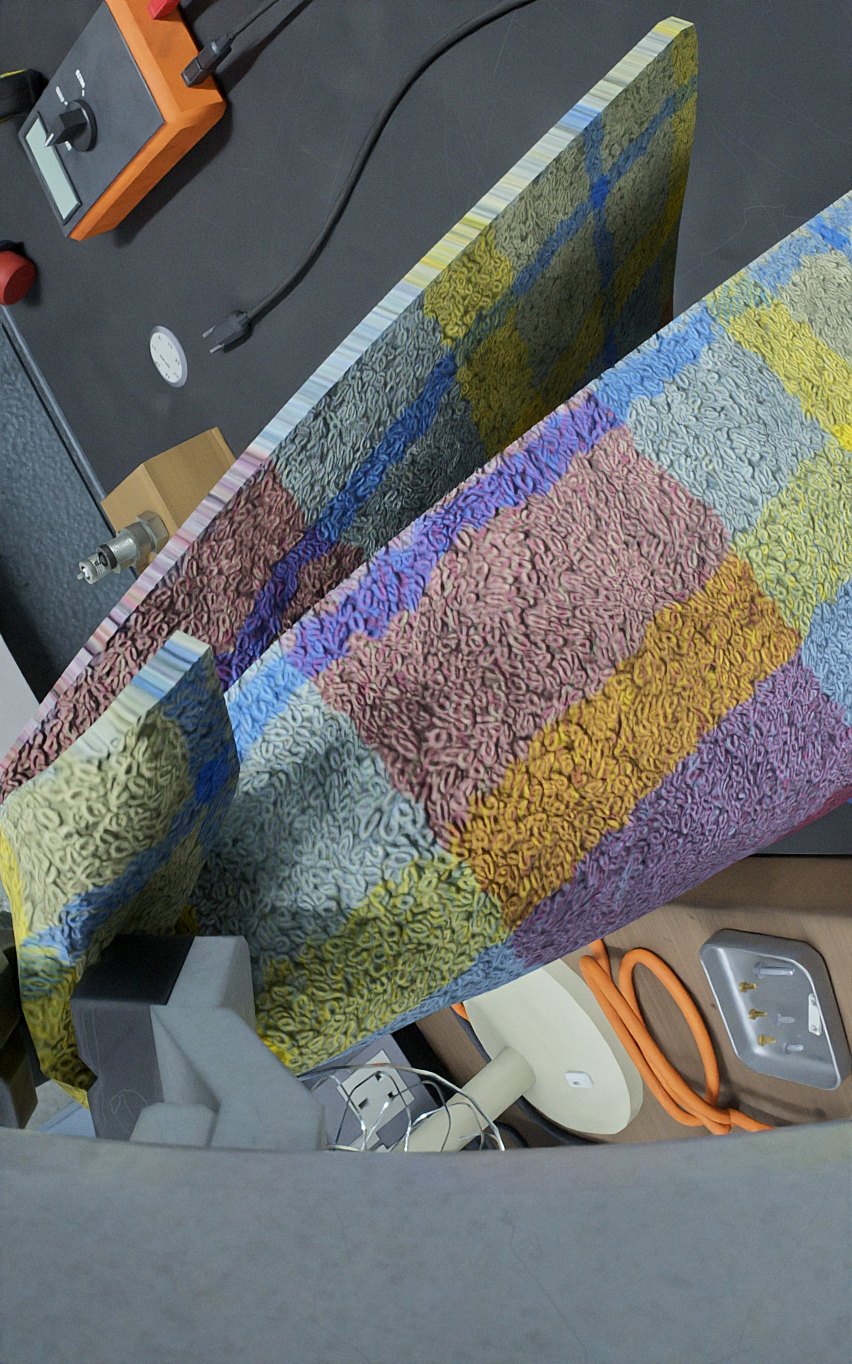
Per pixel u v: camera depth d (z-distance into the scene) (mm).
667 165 166
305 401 129
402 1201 54
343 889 118
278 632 139
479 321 144
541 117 311
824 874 434
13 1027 99
